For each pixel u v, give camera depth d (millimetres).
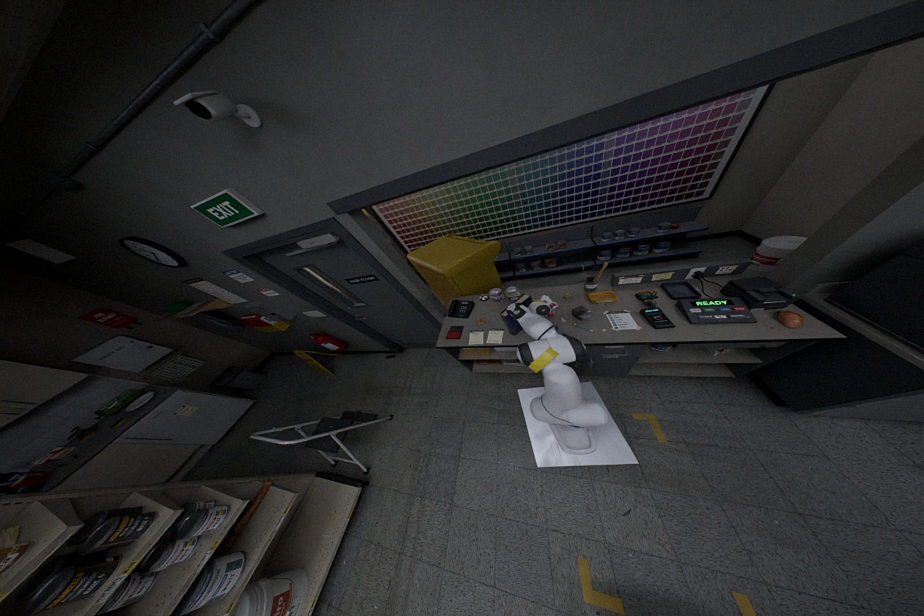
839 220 848
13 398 1661
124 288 1998
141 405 2056
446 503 1435
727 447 1267
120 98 711
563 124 632
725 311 1085
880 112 1471
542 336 715
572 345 651
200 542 969
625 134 1934
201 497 1137
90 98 721
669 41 493
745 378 1502
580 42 509
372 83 610
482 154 722
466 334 1543
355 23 522
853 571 889
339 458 1741
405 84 604
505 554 1190
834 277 996
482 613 1064
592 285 1461
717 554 1007
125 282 1887
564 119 630
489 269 2120
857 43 462
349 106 661
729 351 1323
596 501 1248
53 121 797
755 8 446
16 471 1743
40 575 727
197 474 2170
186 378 2639
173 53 604
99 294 2193
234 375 2806
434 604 1126
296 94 650
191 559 927
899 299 817
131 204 1103
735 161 2031
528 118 637
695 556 1019
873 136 1518
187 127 763
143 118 754
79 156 885
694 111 1760
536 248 3024
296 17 525
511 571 1139
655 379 1659
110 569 755
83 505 908
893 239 818
